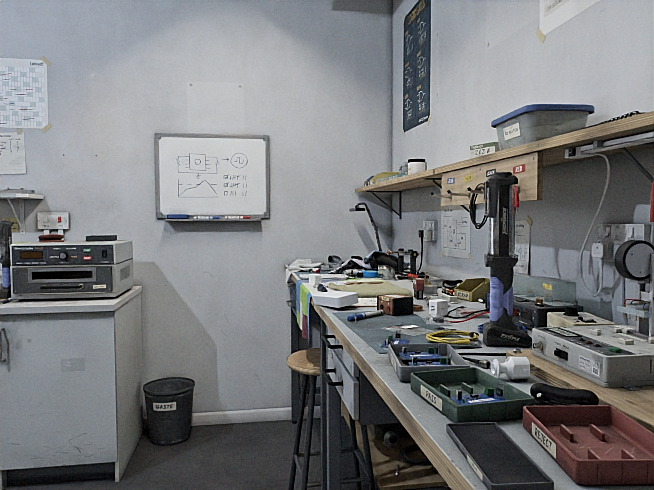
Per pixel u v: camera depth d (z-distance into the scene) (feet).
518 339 3.474
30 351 7.246
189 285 9.520
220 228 9.561
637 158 3.757
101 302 7.491
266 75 9.568
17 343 7.215
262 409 9.808
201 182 9.432
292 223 9.763
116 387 7.496
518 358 2.773
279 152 9.667
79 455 7.409
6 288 7.860
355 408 4.134
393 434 7.028
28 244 7.531
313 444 8.794
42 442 7.323
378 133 9.942
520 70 5.329
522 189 3.952
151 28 9.222
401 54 9.327
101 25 9.091
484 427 2.095
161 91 9.295
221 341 9.655
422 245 8.035
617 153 3.900
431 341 3.555
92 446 7.431
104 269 7.646
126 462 8.038
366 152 9.923
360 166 9.916
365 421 4.145
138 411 8.968
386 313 4.635
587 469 1.680
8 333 7.191
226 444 8.807
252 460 8.223
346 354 4.373
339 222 9.901
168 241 9.428
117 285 7.821
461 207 6.809
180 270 9.483
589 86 4.269
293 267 8.408
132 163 9.272
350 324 4.213
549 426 2.144
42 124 9.012
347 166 9.877
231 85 9.479
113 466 7.704
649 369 2.492
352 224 9.942
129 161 9.263
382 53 9.886
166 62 9.286
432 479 6.218
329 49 9.727
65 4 8.986
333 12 9.708
